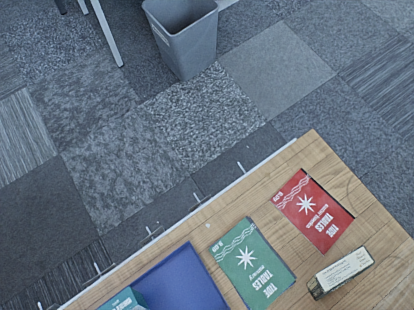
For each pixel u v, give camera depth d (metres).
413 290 0.705
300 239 0.759
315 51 2.175
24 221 1.749
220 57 2.181
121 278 0.736
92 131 1.972
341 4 2.351
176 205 1.758
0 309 1.568
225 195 0.811
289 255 0.745
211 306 0.703
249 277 0.717
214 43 2.020
